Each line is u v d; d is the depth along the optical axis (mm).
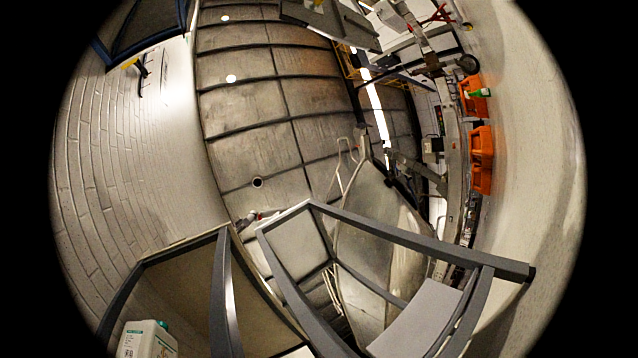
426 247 266
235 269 612
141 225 481
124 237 303
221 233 515
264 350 692
